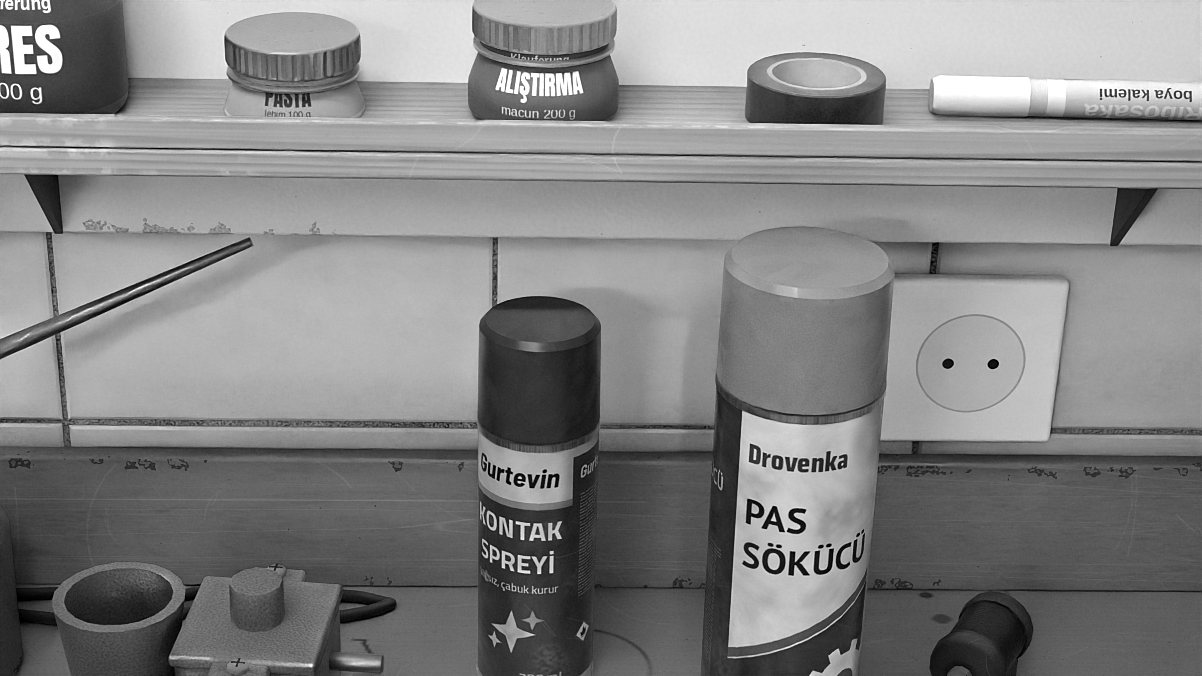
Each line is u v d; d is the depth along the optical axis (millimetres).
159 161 847
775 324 806
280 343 1013
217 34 914
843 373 813
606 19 859
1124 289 1012
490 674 975
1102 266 1007
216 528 1037
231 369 1018
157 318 1006
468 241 993
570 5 869
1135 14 921
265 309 1005
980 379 1020
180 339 1011
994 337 1010
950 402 1024
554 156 851
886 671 1000
